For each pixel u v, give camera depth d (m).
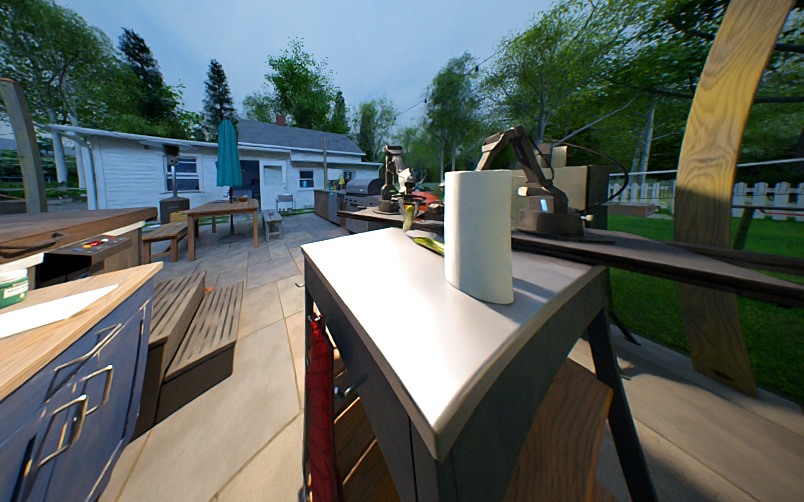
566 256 0.586
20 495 0.525
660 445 0.971
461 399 0.219
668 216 5.777
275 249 2.836
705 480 0.919
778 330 1.728
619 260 0.542
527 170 0.713
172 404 0.959
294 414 0.897
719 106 1.218
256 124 10.829
